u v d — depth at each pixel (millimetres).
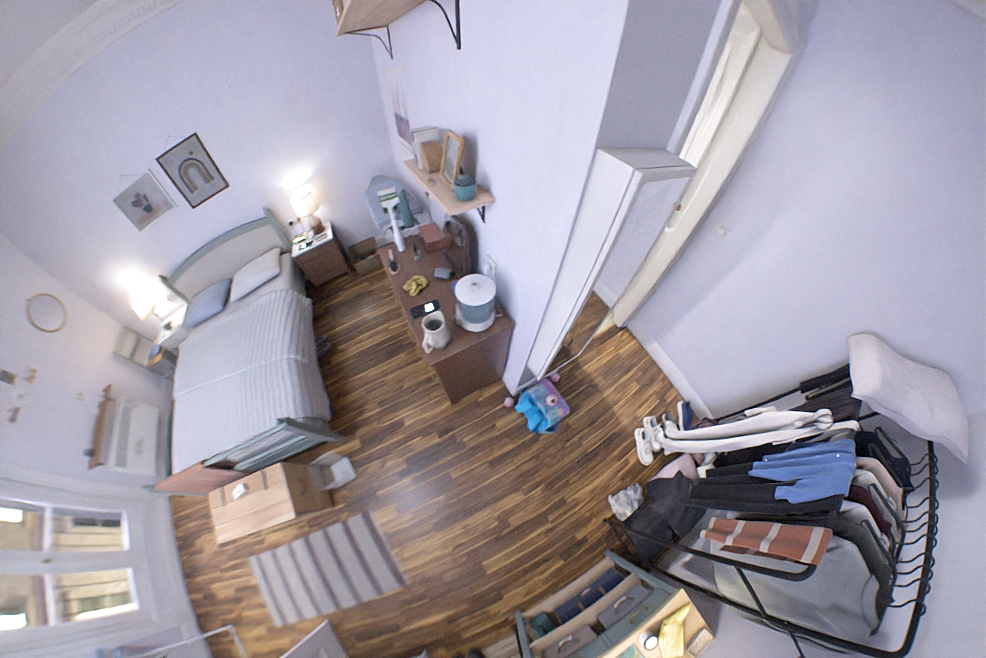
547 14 276
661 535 1058
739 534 486
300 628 798
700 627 443
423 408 1807
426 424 1743
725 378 1397
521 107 501
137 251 987
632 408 1803
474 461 1613
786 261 792
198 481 859
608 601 799
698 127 889
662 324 1824
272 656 590
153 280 1236
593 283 643
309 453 1552
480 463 1606
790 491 426
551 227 663
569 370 1985
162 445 1253
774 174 671
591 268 613
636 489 1425
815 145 432
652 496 1207
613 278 707
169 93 533
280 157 1434
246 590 854
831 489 291
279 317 1528
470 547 1290
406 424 1736
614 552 1230
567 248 662
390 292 2387
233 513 893
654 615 527
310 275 2138
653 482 1273
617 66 267
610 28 222
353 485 1465
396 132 1596
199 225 1320
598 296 760
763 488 567
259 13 546
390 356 2026
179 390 1143
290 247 2033
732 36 438
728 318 1253
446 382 1350
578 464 1593
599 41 252
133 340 1266
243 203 1489
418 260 1407
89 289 718
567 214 581
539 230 720
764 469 633
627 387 1900
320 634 743
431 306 1221
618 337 2153
